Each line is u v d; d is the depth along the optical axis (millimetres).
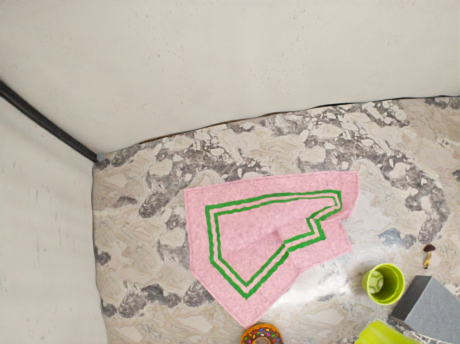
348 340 538
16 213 316
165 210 612
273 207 591
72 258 472
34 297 313
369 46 494
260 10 364
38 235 373
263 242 595
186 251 586
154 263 573
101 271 557
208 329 536
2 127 283
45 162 425
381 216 626
